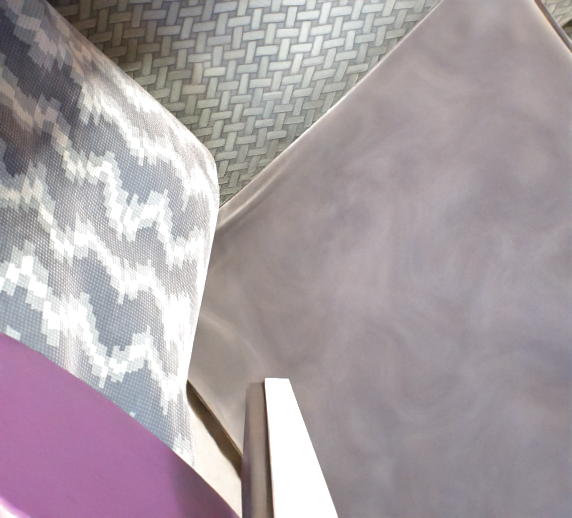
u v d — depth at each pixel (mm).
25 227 501
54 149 543
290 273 745
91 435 123
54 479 99
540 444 670
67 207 542
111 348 543
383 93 726
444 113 706
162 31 687
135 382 550
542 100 683
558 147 679
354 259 726
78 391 139
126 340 552
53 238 522
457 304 704
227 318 759
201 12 688
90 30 666
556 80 687
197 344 784
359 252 724
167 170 630
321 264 735
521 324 685
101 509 100
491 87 692
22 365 132
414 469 699
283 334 742
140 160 610
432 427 703
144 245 602
